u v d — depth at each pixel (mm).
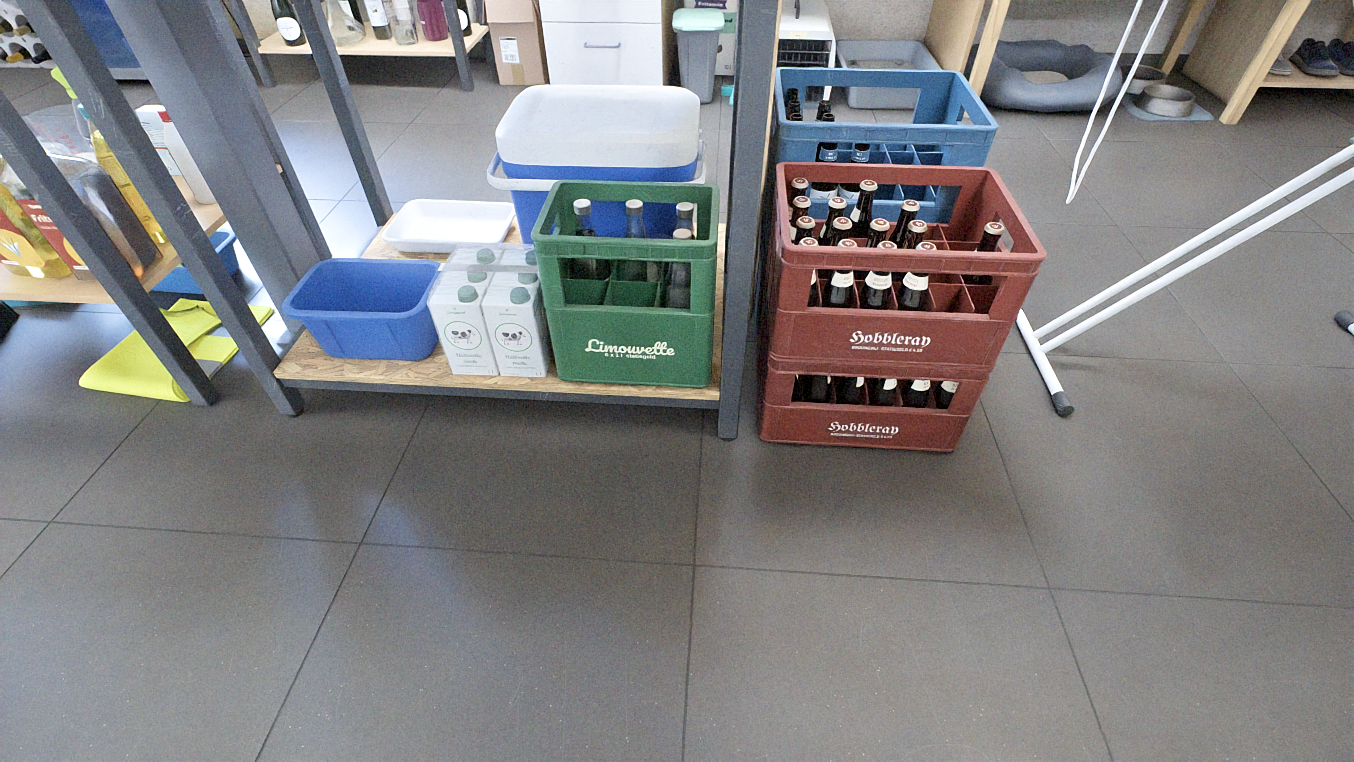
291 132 2442
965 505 1203
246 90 1462
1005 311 1036
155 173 992
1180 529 1161
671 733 925
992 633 1027
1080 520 1177
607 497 1222
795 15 2504
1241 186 2081
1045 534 1156
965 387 1159
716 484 1242
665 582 1095
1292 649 1004
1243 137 2347
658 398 1253
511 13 2564
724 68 2828
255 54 2687
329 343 1265
